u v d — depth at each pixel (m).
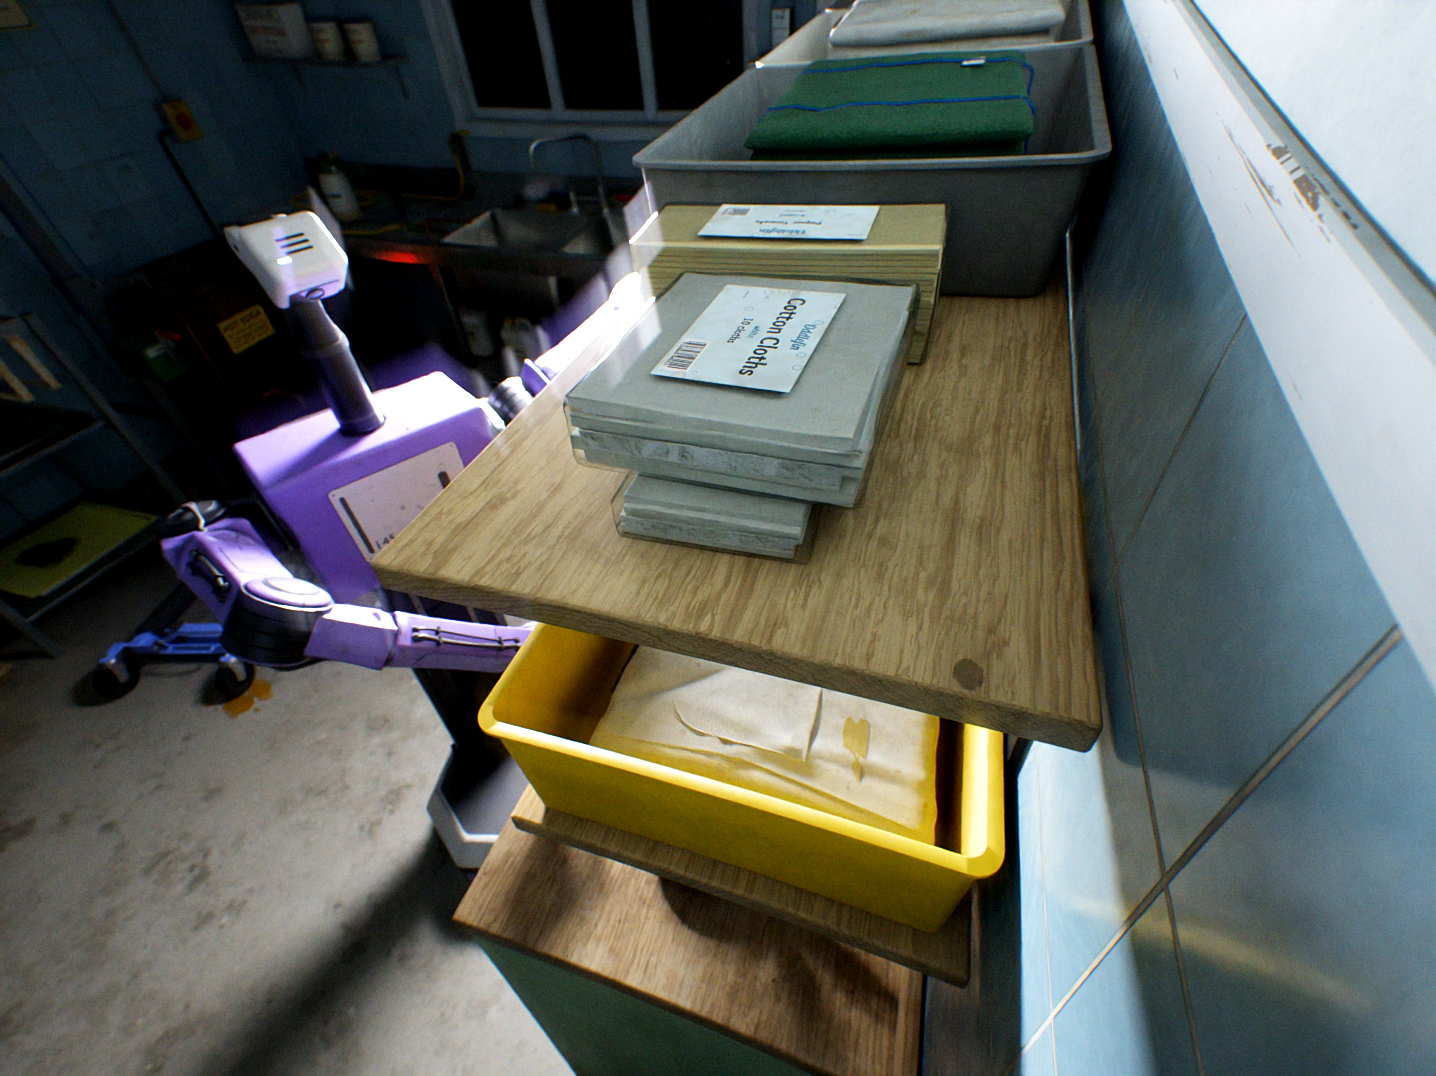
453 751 1.893
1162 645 0.268
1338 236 0.203
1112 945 0.274
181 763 2.241
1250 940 0.187
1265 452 0.220
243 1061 1.655
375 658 0.857
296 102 3.609
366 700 2.356
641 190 3.265
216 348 2.920
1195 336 0.299
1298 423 0.199
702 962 0.914
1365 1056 0.146
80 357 3.021
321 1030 1.679
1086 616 0.346
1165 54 0.467
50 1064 1.698
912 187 0.575
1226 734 0.212
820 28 1.162
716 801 0.501
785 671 0.350
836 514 0.416
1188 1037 0.212
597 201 3.312
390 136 3.548
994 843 0.443
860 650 0.338
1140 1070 0.240
